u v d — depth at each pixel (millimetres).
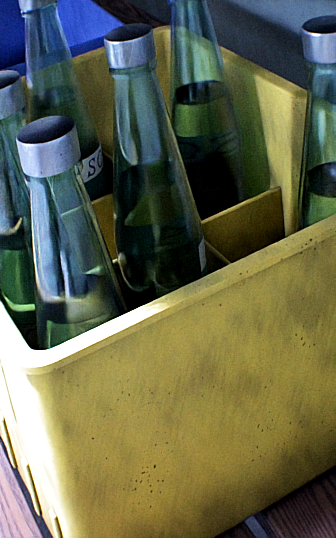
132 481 504
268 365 521
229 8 1347
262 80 687
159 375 486
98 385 470
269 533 567
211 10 1407
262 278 497
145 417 492
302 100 644
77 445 477
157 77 829
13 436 590
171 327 479
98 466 489
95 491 494
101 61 798
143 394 486
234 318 497
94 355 462
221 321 493
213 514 544
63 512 499
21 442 562
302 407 547
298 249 494
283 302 510
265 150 718
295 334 523
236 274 479
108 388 474
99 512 501
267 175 728
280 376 529
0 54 1265
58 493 493
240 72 715
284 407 540
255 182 751
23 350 457
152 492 514
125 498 506
